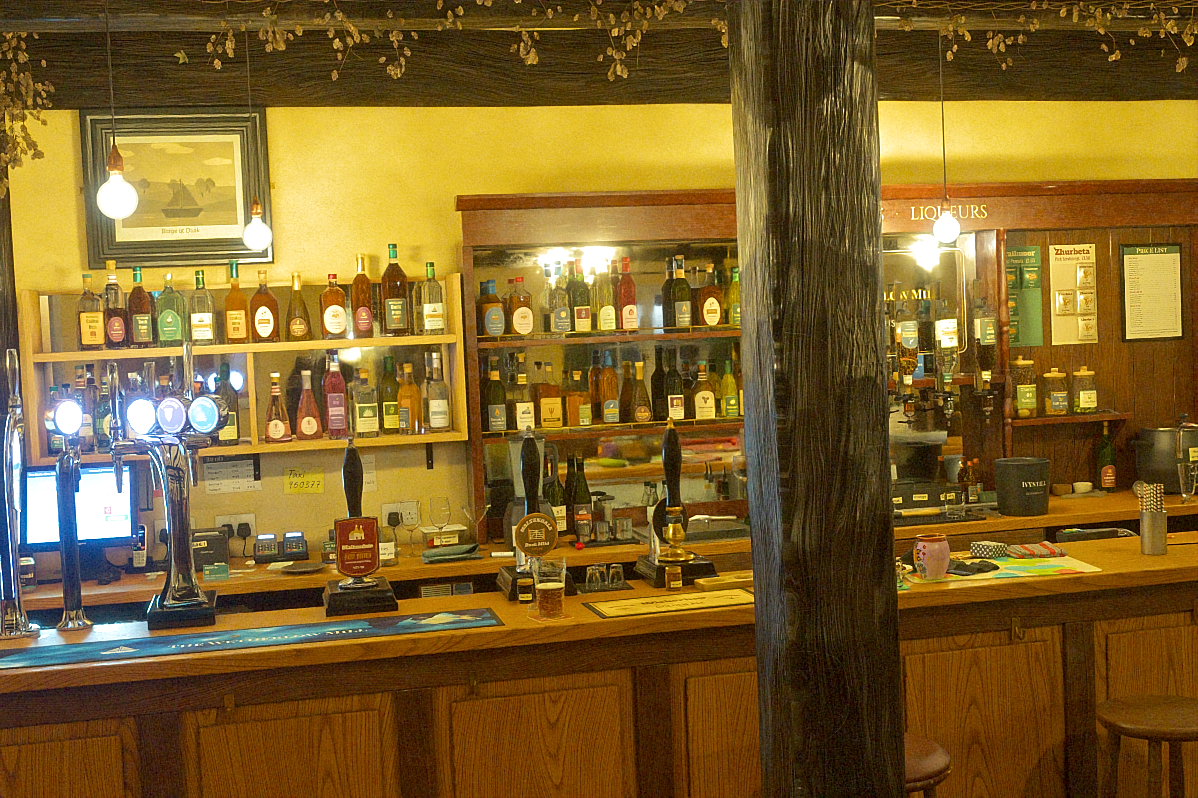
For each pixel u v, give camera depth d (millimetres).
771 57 2157
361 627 3682
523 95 5621
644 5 4623
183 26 4429
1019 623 3996
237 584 4879
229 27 4477
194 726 3530
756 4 2178
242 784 3549
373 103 5484
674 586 3991
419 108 5545
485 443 5455
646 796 3778
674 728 3806
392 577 4995
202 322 5195
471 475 5509
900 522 5520
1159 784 3590
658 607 3770
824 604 2209
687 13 4654
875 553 2224
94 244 5269
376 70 5481
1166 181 5993
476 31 5570
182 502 3823
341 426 5327
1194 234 6269
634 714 3780
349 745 3604
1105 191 5959
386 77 5490
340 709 3608
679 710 3807
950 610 3951
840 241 2191
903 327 5675
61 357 5064
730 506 5868
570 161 5685
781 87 2160
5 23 4259
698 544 5255
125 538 5002
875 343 2210
